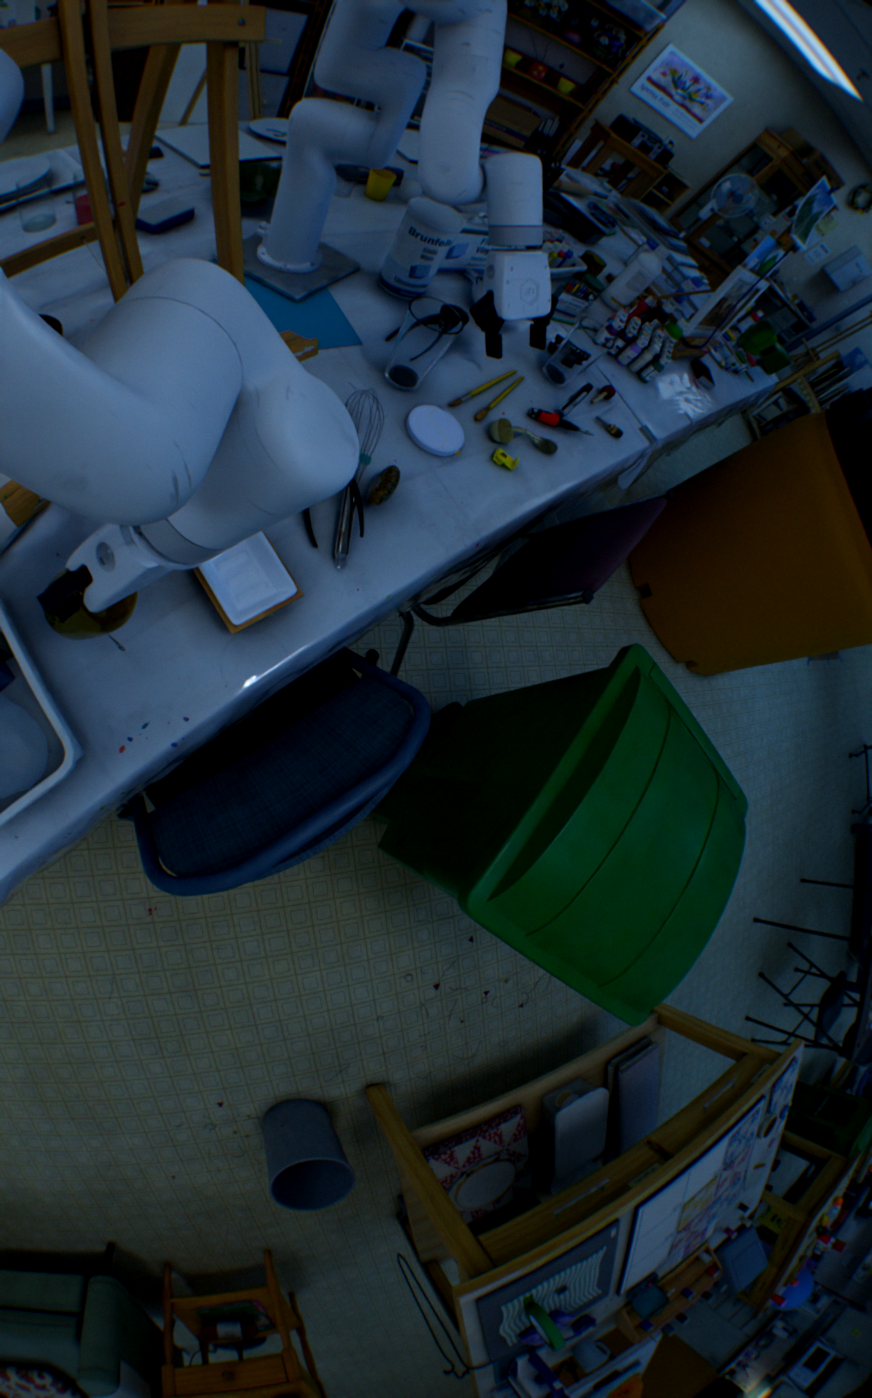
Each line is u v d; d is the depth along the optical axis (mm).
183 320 126
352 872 1231
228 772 611
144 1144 825
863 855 2899
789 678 2426
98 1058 847
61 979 859
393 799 1171
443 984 1284
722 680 2060
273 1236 876
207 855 466
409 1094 1176
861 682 3186
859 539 998
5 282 61
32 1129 691
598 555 689
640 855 588
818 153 1185
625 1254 527
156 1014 947
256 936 1098
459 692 1442
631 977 592
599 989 602
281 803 531
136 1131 828
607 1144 1093
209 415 143
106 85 106
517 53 1145
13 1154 630
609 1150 1083
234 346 151
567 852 551
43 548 427
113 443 114
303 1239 909
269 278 577
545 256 453
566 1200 613
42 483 121
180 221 523
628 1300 515
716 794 712
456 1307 390
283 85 1177
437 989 1272
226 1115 950
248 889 1112
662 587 1727
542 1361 345
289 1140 855
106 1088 832
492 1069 1301
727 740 2018
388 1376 751
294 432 183
